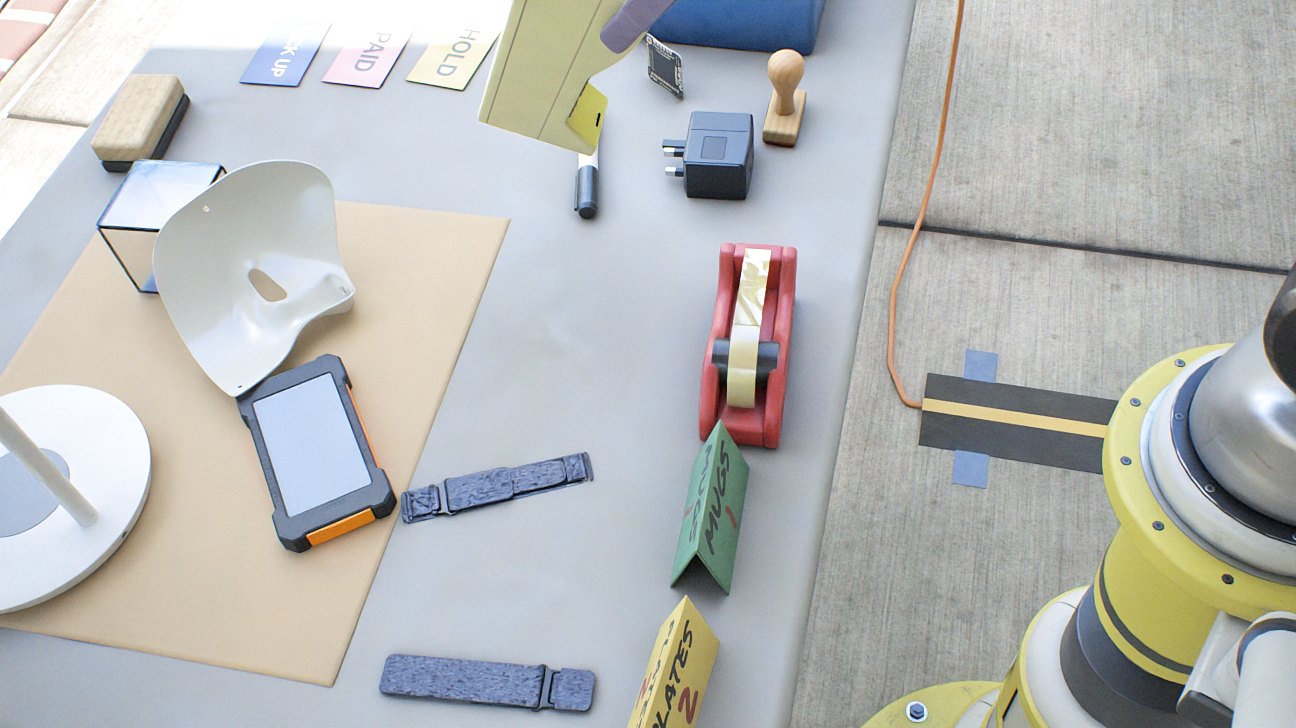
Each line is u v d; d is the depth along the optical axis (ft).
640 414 2.734
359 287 3.043
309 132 3.434
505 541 2.554
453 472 2.673
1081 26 7.243
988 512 5.236
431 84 3.519
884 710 4.569
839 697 4.770
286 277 2.944
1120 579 2.322
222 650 2.444
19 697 2.413
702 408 2.597
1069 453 5.372
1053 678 2.754
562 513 2.587
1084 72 6.981
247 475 2.706
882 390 5.682
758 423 2.608
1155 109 6.743
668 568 2.486
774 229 3.063
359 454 2.652
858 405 5.638
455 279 3.035
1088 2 7.381
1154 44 7.090
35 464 2.384
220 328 2.889
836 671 4.838
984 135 6.714
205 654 2.441
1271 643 1.543
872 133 3.259
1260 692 1.323
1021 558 5.088
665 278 2.986
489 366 2.853
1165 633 2.256
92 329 3.020
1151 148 6.554
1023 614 4.930
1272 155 6.453
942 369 5.732
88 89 7.576
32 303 3.093
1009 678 3.026
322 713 2.345
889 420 5.573
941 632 4.908
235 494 2.678
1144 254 6.108
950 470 5.382
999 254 6.158
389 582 2.513
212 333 2.877
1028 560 5.079
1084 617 2.640
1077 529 5.153
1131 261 6.064
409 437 2.741
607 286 2.984
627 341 2.870
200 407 2.840
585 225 3.122
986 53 7.152
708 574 2.471
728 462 2.502
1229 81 6.842
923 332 5.879
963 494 5.300
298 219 2.966
